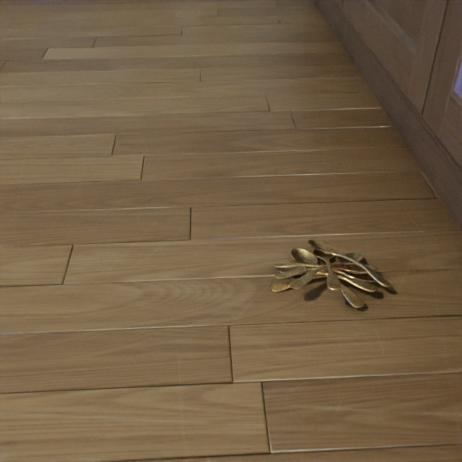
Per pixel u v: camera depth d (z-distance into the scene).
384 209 0.768
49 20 1.487
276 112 1.019
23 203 0.786
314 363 0.554
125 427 0.497
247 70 1.187
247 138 0.939
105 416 0.507
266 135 0.947
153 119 1.000
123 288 0.644
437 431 0.492
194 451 0.478
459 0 0.627
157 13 1.532
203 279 0.655
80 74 1.176
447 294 0.632
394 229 0.731
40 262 0.682
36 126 0.981
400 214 0.758
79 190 0.812
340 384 0.534
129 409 0.512
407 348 0.569
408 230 0.729
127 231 0.731
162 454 0.476
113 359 0.560
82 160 0.883
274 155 0.891
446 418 0.503
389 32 0.863
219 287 0.644
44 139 0.941
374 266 0.653
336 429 0.495
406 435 0.489
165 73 1.177
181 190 0.810
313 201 0.785
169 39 1.356
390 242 0.709
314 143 0.923
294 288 0.601
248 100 1.063
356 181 0.827
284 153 0.896
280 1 1.621
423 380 0.537
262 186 0.817
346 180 0.829
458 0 0.629
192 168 0.861
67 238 0.720
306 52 1.274
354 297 0.613
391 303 0.621
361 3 1.006
